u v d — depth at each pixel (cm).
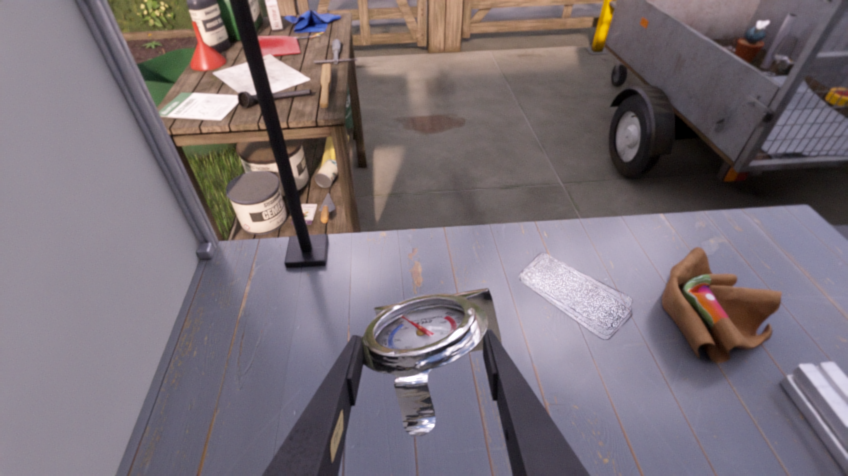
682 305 52.3
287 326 57.1
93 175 43.9
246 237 166.6
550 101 288.4
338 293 60.9
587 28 385.7
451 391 50.1
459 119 273.8
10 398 33.1
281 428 47.5
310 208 177.9
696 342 49.5
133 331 48.8
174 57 245.8
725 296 53.0
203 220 63.9
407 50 357.8
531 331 55.7
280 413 48.7
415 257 65.6
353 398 18.1
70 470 38.5
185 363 53.5
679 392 49.4
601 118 270.8
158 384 51.5
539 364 52.3
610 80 309.2
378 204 214.9
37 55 37.7
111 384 44.6
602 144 249.5
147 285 52.1
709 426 46.6
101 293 44.0
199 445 46.4
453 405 48.9
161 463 45.1
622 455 44.7
